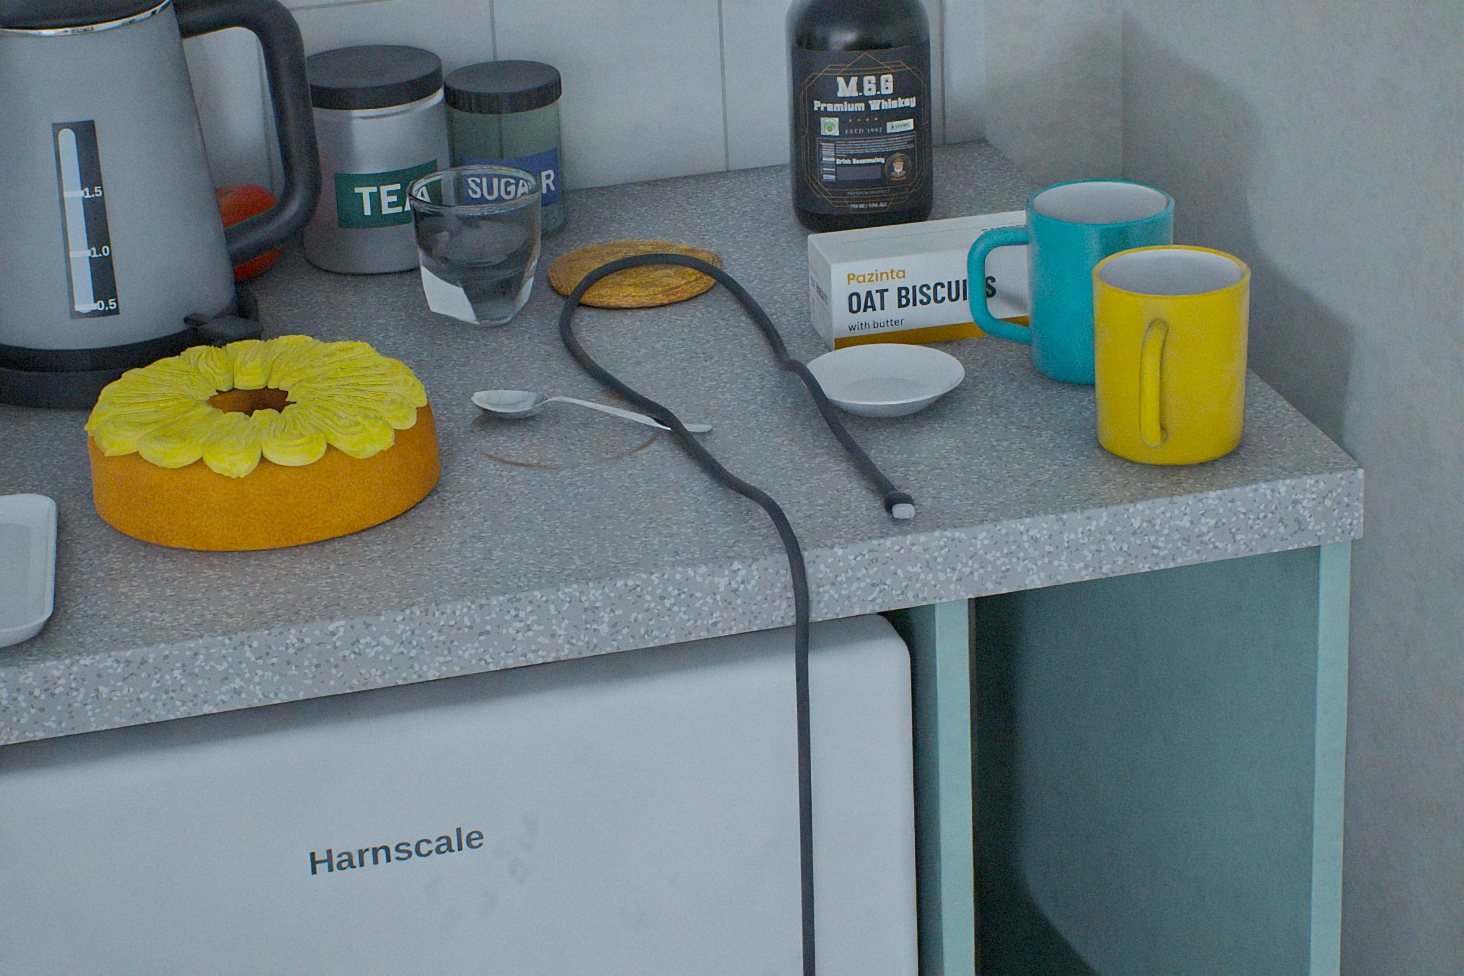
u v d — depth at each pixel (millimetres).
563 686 1788
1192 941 2149
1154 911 2211
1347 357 2095
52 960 1757
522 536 1804
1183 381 1828
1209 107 2256
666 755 1804
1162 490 1824
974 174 2317
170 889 1759
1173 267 1885
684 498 1841
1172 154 2332
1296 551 1898
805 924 1837
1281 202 2161
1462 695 2002
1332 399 2126
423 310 2121
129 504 1815
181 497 1794
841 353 1982
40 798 1723
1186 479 1836
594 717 1785
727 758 1814
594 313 2104
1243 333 1840
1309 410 2164
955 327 2033
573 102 2302
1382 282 2031
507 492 1858
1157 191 1970
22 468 1916
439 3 2254
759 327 2070
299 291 2161
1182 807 2133
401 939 1803
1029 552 1806
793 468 1872
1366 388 2074
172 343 2007
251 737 1751
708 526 1806
